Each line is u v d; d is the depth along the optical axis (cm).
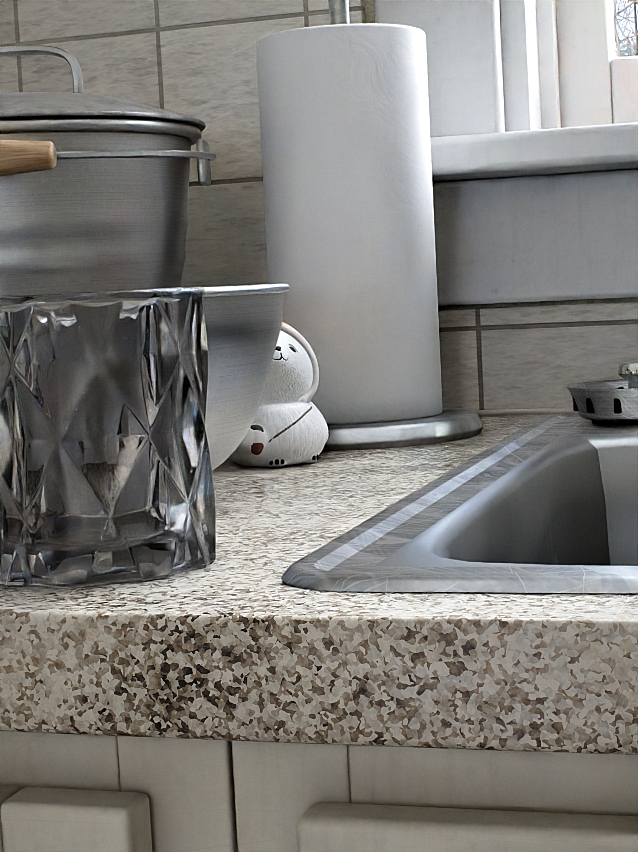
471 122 104.4
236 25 109.5
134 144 87.5
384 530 58.6
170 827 51.2
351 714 45.4
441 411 95.4
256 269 110.9
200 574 53.1
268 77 92.3
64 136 85.0
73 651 47.8
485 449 86.4
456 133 104.8
